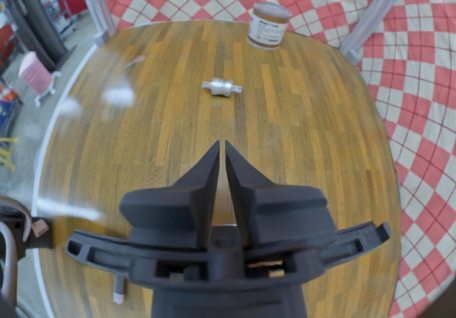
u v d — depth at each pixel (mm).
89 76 257
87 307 127
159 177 218
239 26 357
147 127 238
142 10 290
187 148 236
